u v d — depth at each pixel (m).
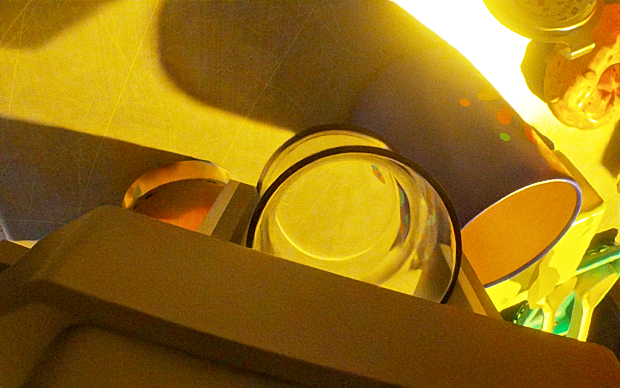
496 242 0.280
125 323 0.061
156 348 0.061
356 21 0.248
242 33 0.233
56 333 0.062
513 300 0.397
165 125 0.256
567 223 0.250
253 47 0.240
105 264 0.068
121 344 0.059
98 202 0.276
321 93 0.274
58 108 0.228
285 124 0.281
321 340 0.067
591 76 0.282
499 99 0.249
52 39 0.204
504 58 0.297
